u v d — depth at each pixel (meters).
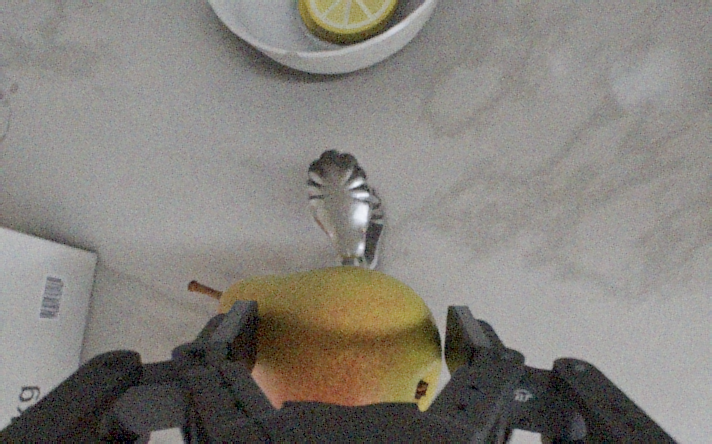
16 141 0.321
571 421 0.129
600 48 0.286
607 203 0.272
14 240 0.242
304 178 0.294
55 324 0.272
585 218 0.272
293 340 0.159
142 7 0.326
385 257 0.282
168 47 0.319
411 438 0.085
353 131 0.295
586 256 0.269
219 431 0.086
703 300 0.259
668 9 0.285
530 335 0.266
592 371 0.128
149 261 0.298
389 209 0.286
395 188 0.287
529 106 0.285
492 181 0.281
